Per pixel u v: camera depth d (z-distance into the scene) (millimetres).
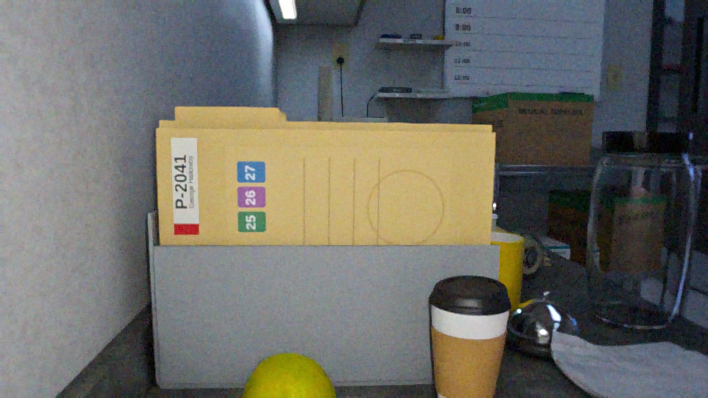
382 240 462
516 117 1675
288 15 1792
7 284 271
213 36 820
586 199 1836
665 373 482
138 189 481
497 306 393
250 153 443
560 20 2169
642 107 2259
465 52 2158
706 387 450
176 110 444
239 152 443
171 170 441
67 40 337
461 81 2173
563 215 2008
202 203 446
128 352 400
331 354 462
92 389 333
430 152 455
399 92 2022
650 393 439
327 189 453
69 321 343
